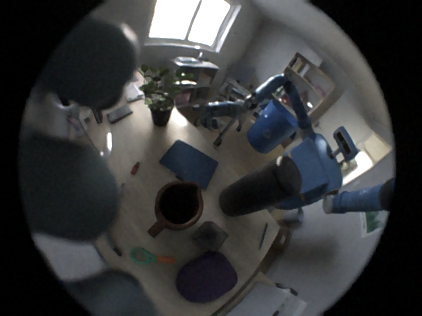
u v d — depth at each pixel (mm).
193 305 193
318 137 541
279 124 1301
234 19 823
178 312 158
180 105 1734
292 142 2011
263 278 326
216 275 269
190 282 234
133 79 681
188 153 483
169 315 138
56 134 194
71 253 80
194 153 491
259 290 249
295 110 623
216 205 433
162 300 178
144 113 539
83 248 143
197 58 1376
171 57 1113
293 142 1992
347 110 755
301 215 1223
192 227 364
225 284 252
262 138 1615
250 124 2216
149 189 379
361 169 1211
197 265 277
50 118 135
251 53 1638
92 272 104
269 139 1547
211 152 551
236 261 335
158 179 408
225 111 514
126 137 439
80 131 346
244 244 380
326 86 951
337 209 280
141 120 511
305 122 600
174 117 590
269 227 450
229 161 1530
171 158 450
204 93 1952
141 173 395
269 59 1484
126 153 407
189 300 192
